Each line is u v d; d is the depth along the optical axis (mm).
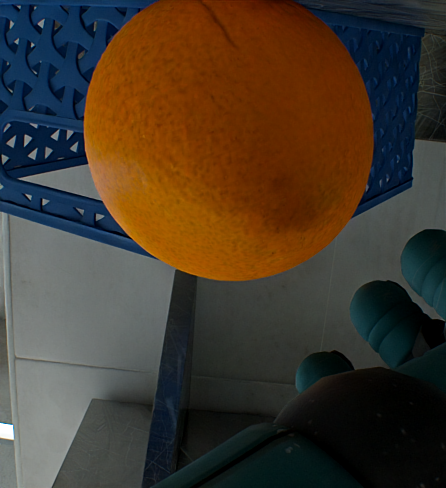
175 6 150
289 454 52
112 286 713
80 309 724
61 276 713
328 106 146
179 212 151
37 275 714
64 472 620
